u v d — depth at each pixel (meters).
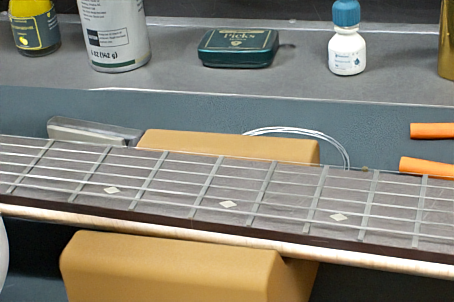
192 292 0.331
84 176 0.380
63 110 0.603
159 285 0.333
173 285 0.331
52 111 0.603
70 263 0.341
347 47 0.614
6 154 0.399
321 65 0.648
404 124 0.548
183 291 0.332
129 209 0.357
